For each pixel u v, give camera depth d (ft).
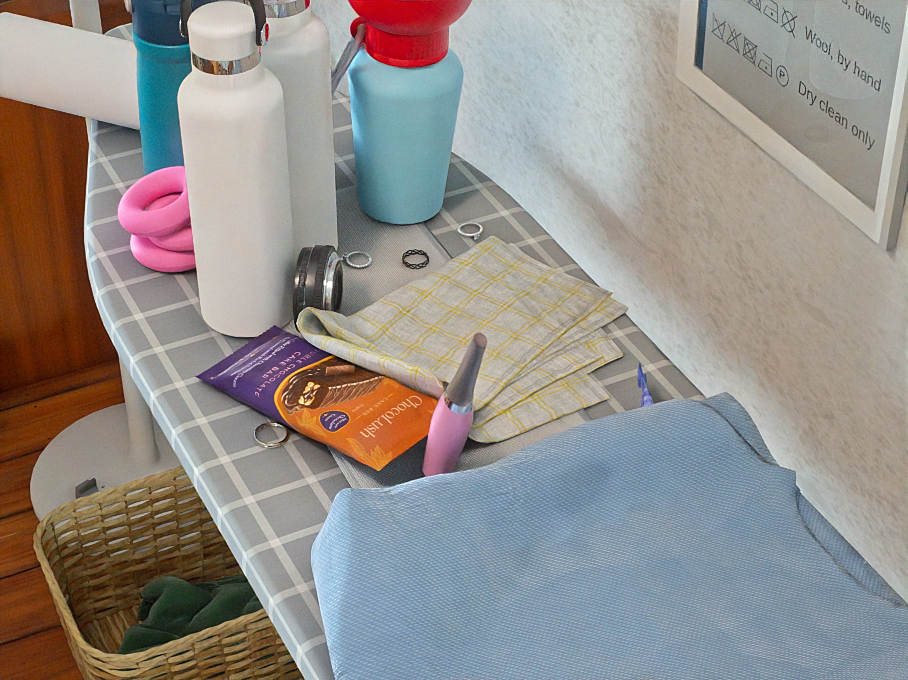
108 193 4.761
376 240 4.583
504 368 4.124
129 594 7.399
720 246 4.365
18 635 7.327
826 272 3.975
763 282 4.230
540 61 4.972
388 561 3.399
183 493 7.254
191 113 3.886
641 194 4.657
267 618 6.613
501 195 4.771
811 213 3.963
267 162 3.971
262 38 3.818
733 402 3.929
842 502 4.184
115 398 8.547
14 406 8.504
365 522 3.449
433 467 3.774
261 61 3.892
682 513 3.713
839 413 4.089
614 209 4.819
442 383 3.812
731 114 4.079
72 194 8.113
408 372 3.850
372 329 4.203
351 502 3.477
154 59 4.420
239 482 3.859
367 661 3.321
